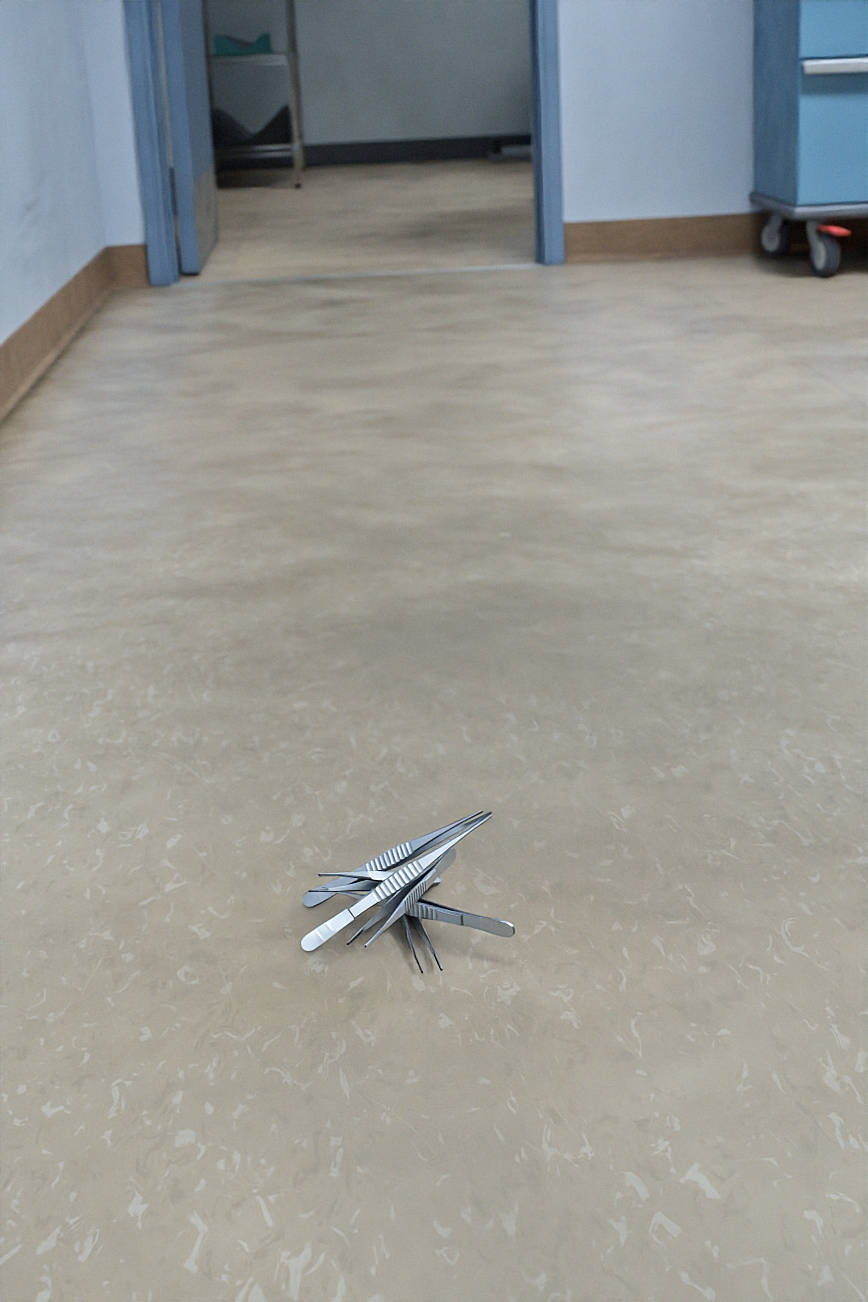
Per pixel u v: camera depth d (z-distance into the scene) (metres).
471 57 8.569
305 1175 1.012
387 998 1.194
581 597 2.006
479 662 1.816
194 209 4.835
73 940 1.291
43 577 2.179
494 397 3.108
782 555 2.125
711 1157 1.011
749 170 4.729
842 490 2.399
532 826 1.439
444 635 1.902
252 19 8.477
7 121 3.411
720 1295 0.902
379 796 1.509
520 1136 1.038
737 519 2.285
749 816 1.438
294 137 7.514
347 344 3.708
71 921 1.319
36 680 1.826
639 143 4.697
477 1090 1.085
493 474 2.575
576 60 4.632
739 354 3.393
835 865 1.349
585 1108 1.062
